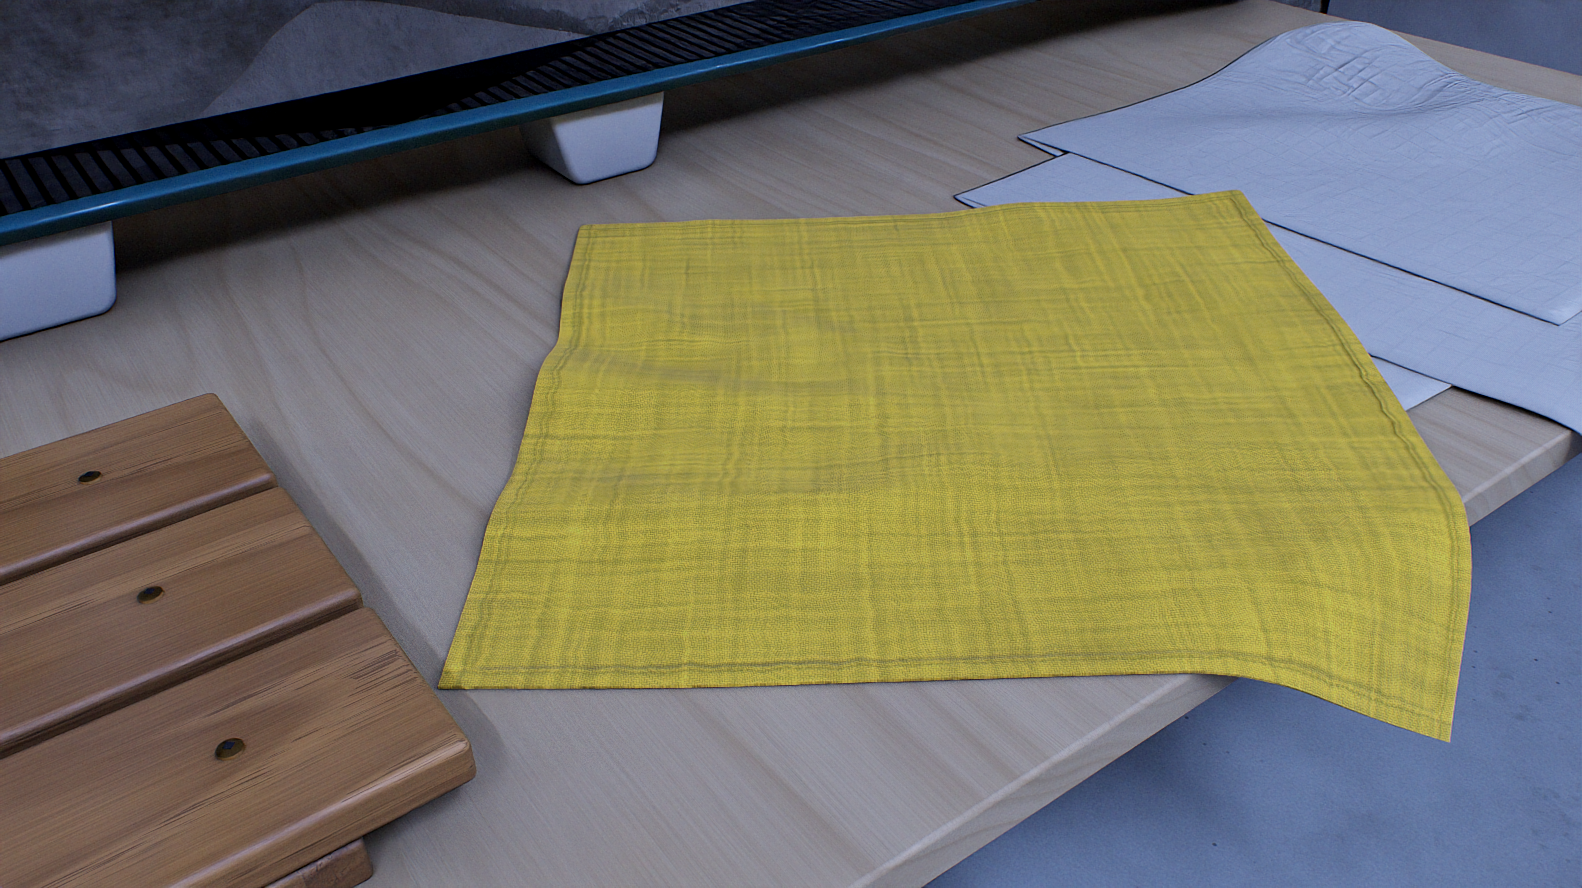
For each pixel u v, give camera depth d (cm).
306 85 72.1
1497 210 60.7
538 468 44.8
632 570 40.0
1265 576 39.1
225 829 28.6
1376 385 48.3
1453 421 46.7
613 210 64.1
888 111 75.7
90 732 31.1
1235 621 37.6
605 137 66.1
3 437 47.5
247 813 29.0
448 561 40.9
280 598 35.2
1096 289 55.6
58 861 27.9
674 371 49.9
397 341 53.2
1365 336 51.2
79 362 52.2
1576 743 54.7
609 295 55.1
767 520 41.2
